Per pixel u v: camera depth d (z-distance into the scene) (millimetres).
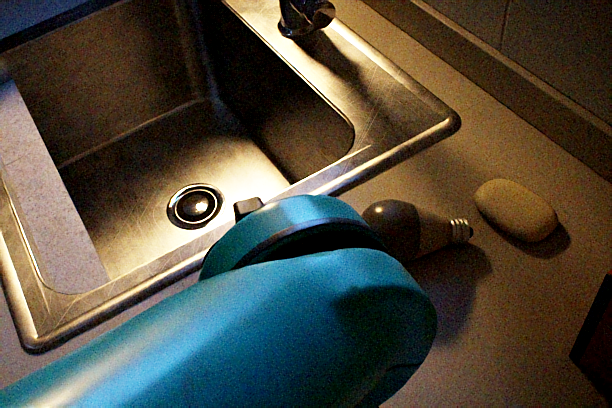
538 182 633
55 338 611
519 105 684
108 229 989
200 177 1025
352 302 204
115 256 952
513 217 592
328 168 689
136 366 154
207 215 971
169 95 1115
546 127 662
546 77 642
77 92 1033
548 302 552
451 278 583
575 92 617
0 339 626
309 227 228
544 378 512
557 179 631
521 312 550
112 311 620
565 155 648
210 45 1057
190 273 636
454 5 719
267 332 180
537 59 642
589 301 546
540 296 557
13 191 800
